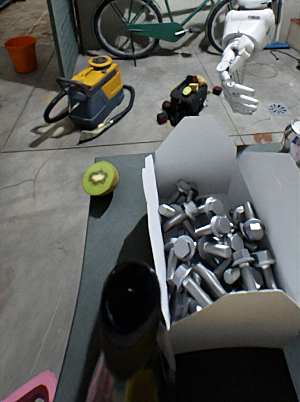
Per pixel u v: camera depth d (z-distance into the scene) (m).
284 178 0.319
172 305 0.295
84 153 1.655
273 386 0.287
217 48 2.821
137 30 2.570
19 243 1.181
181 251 0.311
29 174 1.504
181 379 0.282
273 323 0.263
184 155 0.413
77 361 0.290
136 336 0.141
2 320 1.007
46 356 0.940
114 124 1.893
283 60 2.839
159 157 0.410
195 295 0.276
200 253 0.327
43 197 1.381
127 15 2.860
